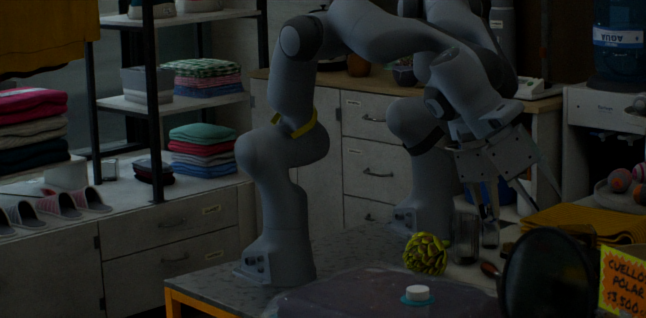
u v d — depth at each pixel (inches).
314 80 104.66
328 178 159.77
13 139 157.79
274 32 189.13
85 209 158.38
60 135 163.99
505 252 96.82
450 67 85.96
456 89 86.16
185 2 170.74
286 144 106.00
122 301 158.72
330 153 158.59
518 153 86.74
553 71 149.47
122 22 162.78
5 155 156.77
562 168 135.86
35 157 161.12
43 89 166.02
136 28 160.31
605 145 136.86
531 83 136.31
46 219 154.66
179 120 198.94
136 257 159.52
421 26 94.03
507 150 86.93
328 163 159.24
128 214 157.60
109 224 155.52
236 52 197.17
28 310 147.81
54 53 156.18
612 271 71.18
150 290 162.01
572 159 136.20
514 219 139.87
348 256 117.33
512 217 140.80
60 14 155.81
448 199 122.10
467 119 86.97
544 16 141.40
